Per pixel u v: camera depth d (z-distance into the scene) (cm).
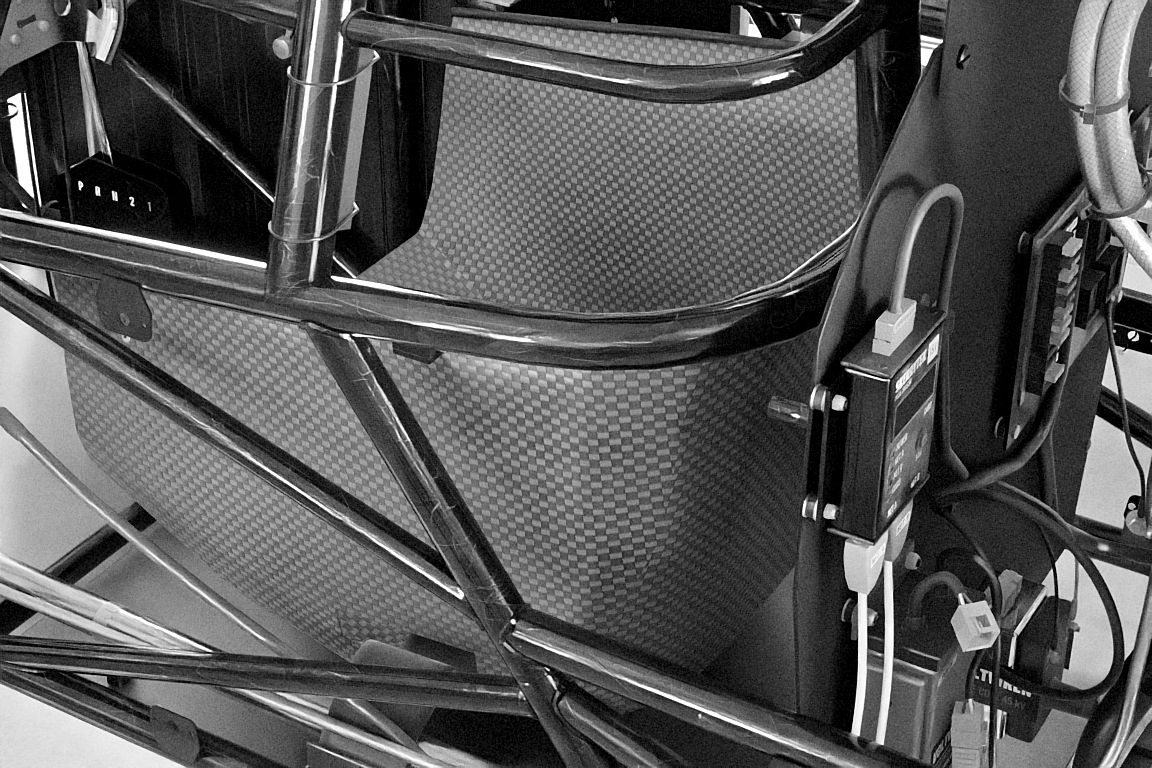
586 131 190.2
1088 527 187.7
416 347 135.1
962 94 127.1
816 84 176.3
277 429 152.8
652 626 153.2
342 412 148.5
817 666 132.7
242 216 227.2
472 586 138.8
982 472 149.8
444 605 154.8
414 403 144.6
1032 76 138.5
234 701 173.5
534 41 189.8
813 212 180.3
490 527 147.9
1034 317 150.0
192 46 219.5
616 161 189.7
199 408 146.1
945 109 125.1
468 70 194.3
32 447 163.6
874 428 119.2
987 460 154.5
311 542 158.1
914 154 122.5
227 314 148.4
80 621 169.5
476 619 140.1
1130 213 119.4
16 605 177.9
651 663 135.7
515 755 168.2
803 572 125.4
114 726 166.6
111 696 167.7
